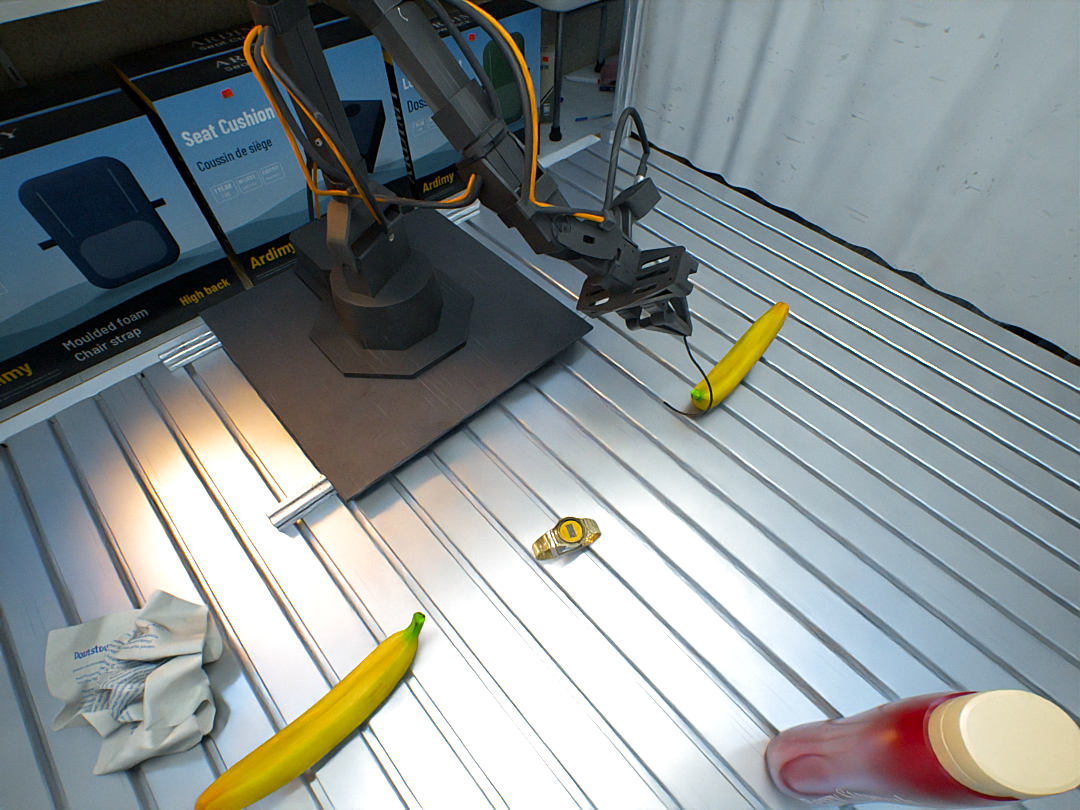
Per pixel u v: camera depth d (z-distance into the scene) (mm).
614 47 2097
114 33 1119
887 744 297
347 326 677
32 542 564
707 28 859
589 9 1520
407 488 607
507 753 460
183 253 1124
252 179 1130
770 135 884
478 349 696
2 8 742
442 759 457
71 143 899
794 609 536
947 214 757
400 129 1320
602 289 625
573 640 514
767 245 872
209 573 547
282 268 1301
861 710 482
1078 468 633
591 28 1963
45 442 636
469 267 791
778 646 513
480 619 524
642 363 720
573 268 833
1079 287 696
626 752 471
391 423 627
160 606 496
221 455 629
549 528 580
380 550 565
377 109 1223
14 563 551
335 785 445
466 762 466
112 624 504
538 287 767
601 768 454
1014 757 255
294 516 576
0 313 975
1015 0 600
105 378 698
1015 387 710
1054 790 248
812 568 563
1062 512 600
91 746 459
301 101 436
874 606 536
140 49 1161
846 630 522
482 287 766
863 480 620
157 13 1145
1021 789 248
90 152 923
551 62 1619
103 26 1102
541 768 454
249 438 643
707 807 440
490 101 455
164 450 632
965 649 513
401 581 545
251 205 1161
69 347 1086
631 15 905
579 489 609
